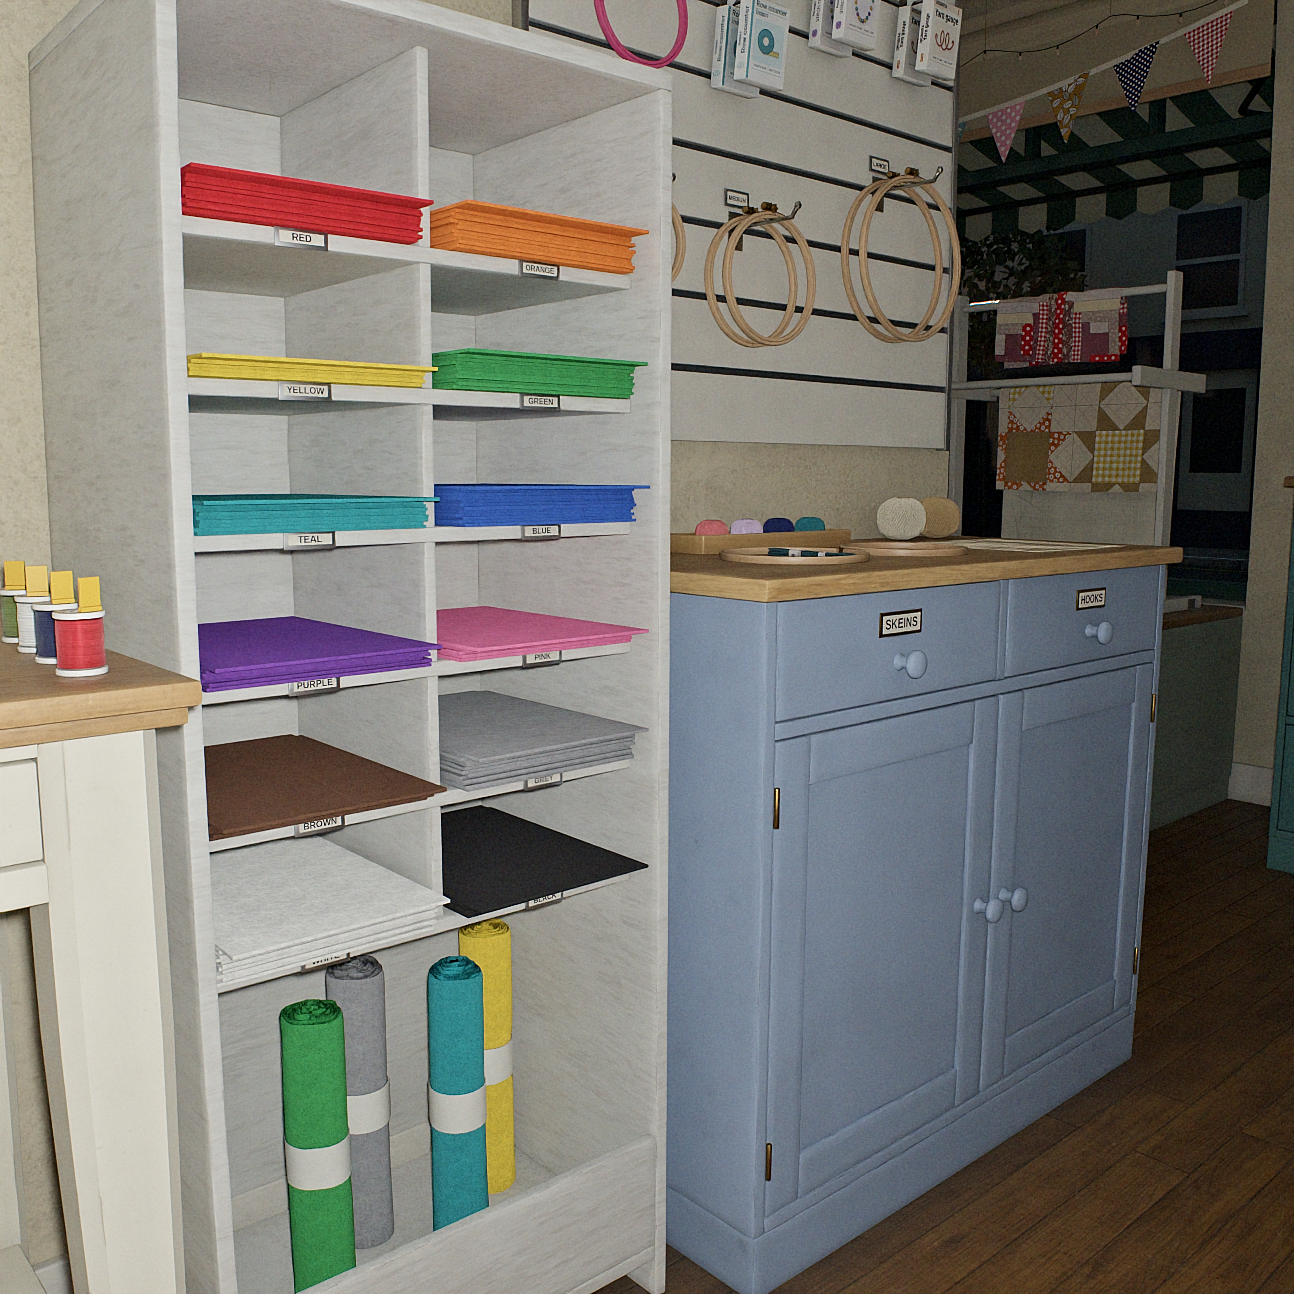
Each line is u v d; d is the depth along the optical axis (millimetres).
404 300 1100
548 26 1474
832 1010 1386
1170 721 3155
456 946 1524
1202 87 3313
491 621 1307
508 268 1132
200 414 1241
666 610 1249
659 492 1227
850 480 1955
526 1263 1217
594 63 1116
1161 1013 2074
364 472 1183
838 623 1309
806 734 1306
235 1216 1356
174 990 1003
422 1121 1517
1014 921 1633
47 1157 1225
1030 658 1576
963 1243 1446
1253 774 3408
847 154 1843
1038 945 1684
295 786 1101
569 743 1188
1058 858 1694
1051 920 1701
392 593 1162
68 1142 739
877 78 1871
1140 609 1765
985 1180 1580
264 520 982
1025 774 1610
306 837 1303
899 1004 1474
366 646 1071
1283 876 2787
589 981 1390
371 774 1147
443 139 1354
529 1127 1515
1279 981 2200
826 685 1307
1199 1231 1461
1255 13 3191
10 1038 1110
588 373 1186
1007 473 3678
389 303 1120
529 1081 1505
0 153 1101
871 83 1863
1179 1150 1643
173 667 933
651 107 1185
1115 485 3425
